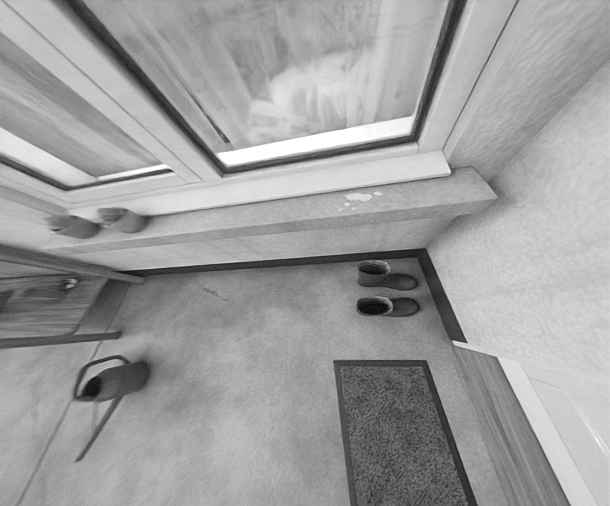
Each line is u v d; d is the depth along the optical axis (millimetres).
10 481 935
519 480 638
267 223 490
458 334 796
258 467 785
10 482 933
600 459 516
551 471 635
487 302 598
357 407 816
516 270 476
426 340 900
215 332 1128
